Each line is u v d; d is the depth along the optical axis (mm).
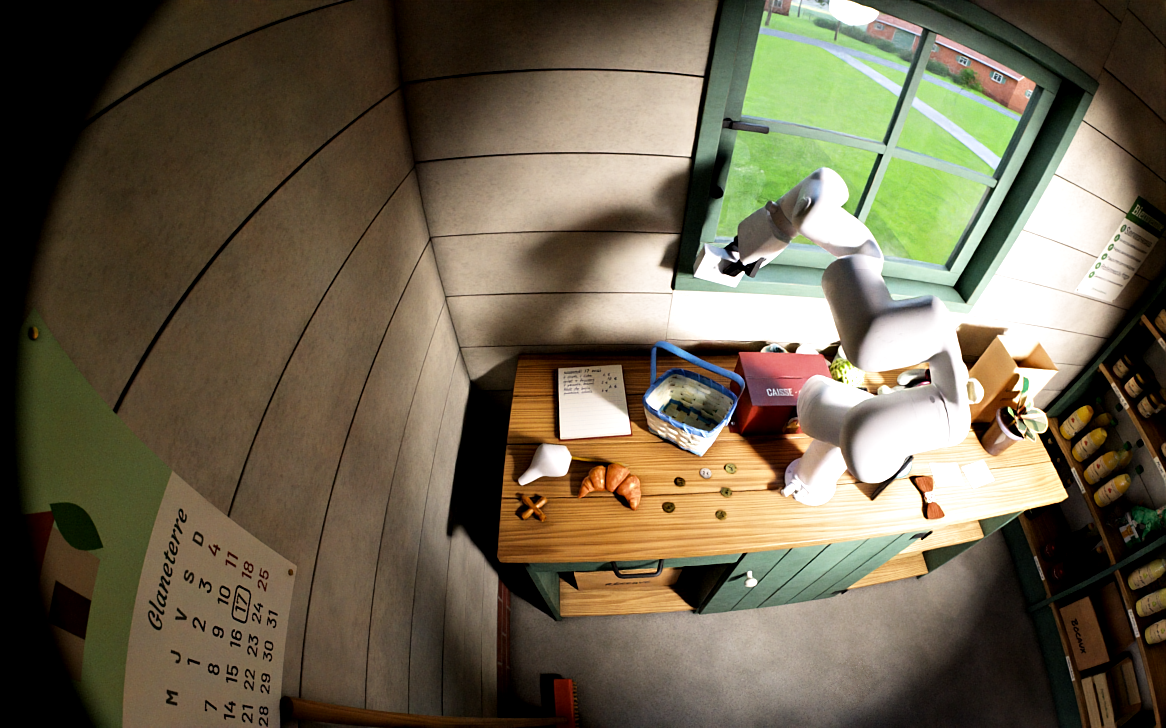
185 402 243
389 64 518
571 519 930
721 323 1191
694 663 1568
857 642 1675
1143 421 1277
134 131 122
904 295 1152
